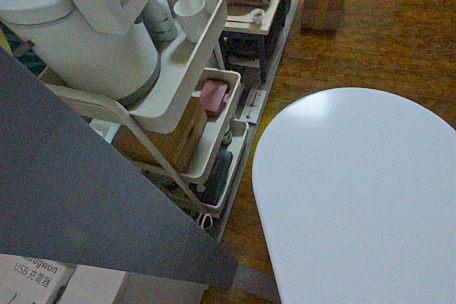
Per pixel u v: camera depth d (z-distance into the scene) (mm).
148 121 523
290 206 554
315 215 538
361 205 534
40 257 195
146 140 577
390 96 638
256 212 1124
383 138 592
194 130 797
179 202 1109
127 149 769
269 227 541
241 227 1105
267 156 615
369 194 541
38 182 181
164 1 622
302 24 1567
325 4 1427
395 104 627
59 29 430
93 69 507
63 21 423
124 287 453
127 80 559
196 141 859
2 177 159
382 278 472
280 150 617
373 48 1434
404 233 499
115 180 254
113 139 853
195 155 860
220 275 784
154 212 337
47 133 179
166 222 375
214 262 683
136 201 294
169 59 663
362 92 655
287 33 1577
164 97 607
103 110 546
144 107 603
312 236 521
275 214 551
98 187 234
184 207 1097
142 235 321
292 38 1560
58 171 193
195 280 562
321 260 499
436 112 1209
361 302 461
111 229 264
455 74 1285
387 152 576
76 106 575
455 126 1166
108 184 246
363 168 568
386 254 488
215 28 636
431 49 1373
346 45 1473
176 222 407
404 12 1519
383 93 645
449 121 1180
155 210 338
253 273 1018
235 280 1016
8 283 440
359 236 508
